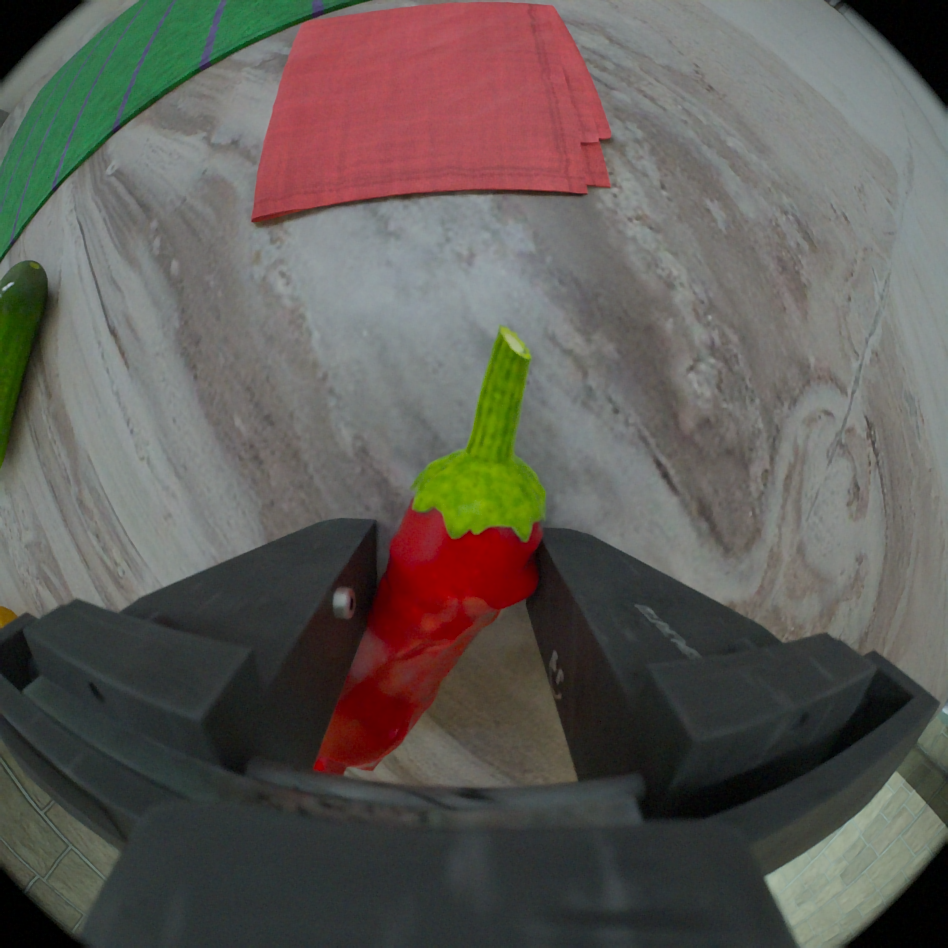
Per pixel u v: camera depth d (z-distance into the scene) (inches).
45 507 4.80
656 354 4.16
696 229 3.90
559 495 4.42
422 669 3.54
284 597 2.43
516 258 4.08
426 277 4.14
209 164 3.92
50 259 4.11
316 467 4.47
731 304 4.02
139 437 4.51
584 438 4.33
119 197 3.96
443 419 4.35
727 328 4.07
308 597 2.47
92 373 4.41
